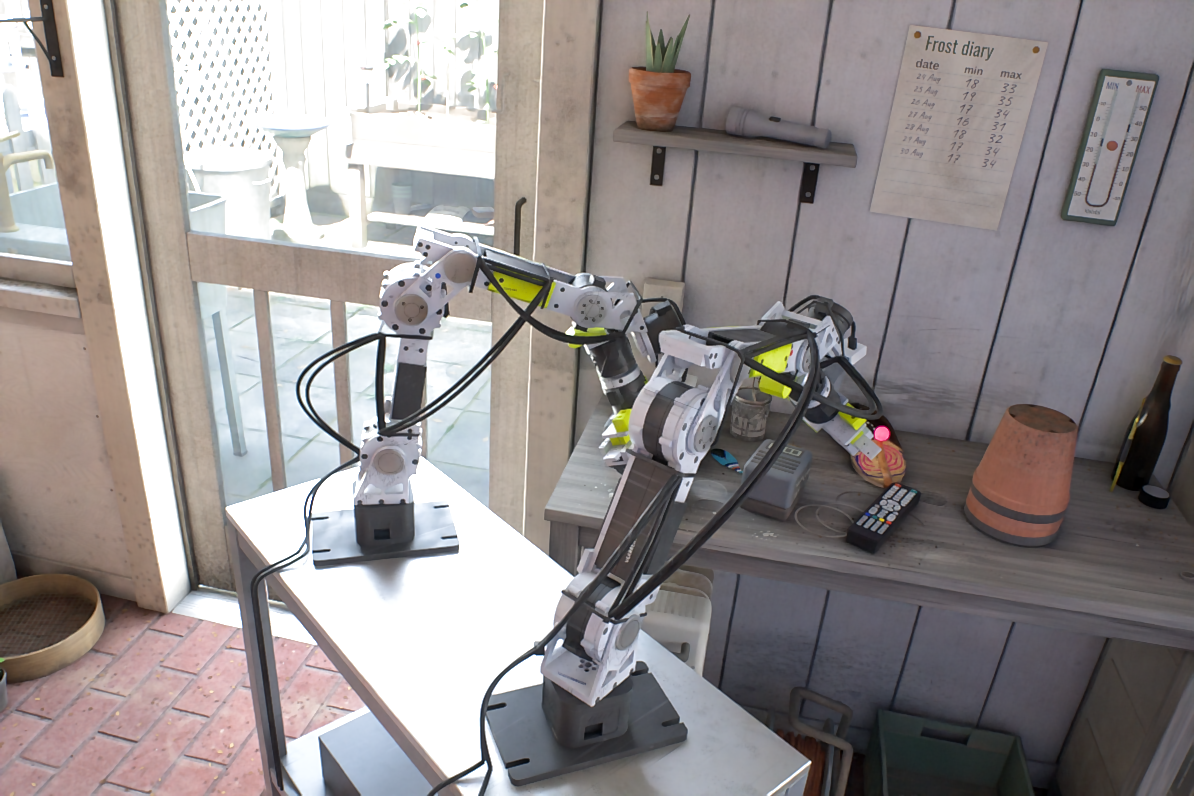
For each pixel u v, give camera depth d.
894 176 1.452
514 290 1.161
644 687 1.060
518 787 0.927
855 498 1.396
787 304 1.580
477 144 4.730
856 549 1.266
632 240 1.592
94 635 2.085
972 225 1.457
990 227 1.452
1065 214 1.407
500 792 0.920
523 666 1.093
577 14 1.431
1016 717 1.834
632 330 1.213
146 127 1.799
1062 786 1.800
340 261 1.832
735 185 1.514
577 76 1.471
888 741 1.877
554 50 1.462
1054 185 1.407
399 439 1.223
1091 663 1.745
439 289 1.141
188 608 2.228
